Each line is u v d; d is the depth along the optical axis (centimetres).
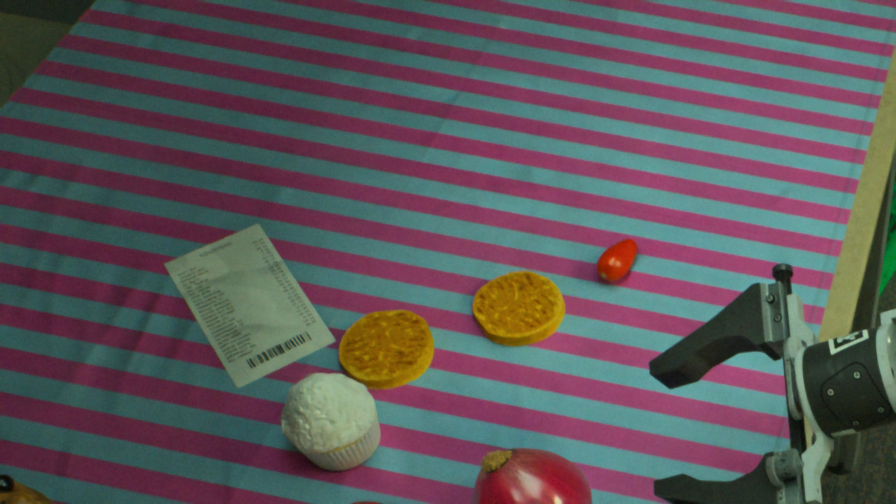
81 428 81.9
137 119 98.5
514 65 104.8
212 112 99.5
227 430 82.5
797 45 108.5
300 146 97.9
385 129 99.5
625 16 109.3
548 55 105.8
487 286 89.5
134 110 99.1
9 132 96.9
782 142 101.4
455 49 105.5
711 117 102.6
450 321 88.8
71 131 97.3
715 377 87.3
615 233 94.6
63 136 97.0
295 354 86.3
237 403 83.7
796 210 97.1
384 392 85.0
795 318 69.9
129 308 87.8
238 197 94.4
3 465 80.0
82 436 81.5
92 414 82.6
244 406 83.6
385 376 84.4
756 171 99.3
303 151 97.6
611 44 107.1
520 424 84.1
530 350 87.7
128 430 82.0
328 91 101.6
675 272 92.7
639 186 97.6
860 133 102.5
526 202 95.9
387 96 101.7
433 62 104.4
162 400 83.5
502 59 105.1
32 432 81.5
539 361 87.2
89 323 86.8
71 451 80.9
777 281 71.4
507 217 94.9
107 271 89.6
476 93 102.6
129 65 102.0
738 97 104.2
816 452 66.3
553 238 93.9
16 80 131.5
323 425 77.0
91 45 103.1
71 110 98.7
